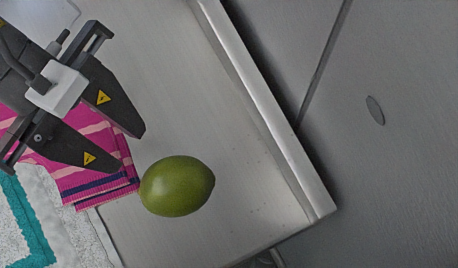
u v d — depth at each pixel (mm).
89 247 726
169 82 768
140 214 737
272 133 696
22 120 626
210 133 756
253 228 735
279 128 696
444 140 396
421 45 365
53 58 629
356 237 728
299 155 691
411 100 413
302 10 525
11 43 599
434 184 444
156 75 770
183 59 774
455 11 315
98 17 784
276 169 748
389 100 447
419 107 407
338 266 909
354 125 544
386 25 394
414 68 387
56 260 723
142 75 770
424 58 369
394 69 414
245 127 758
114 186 739
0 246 725
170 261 727
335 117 583
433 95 381
